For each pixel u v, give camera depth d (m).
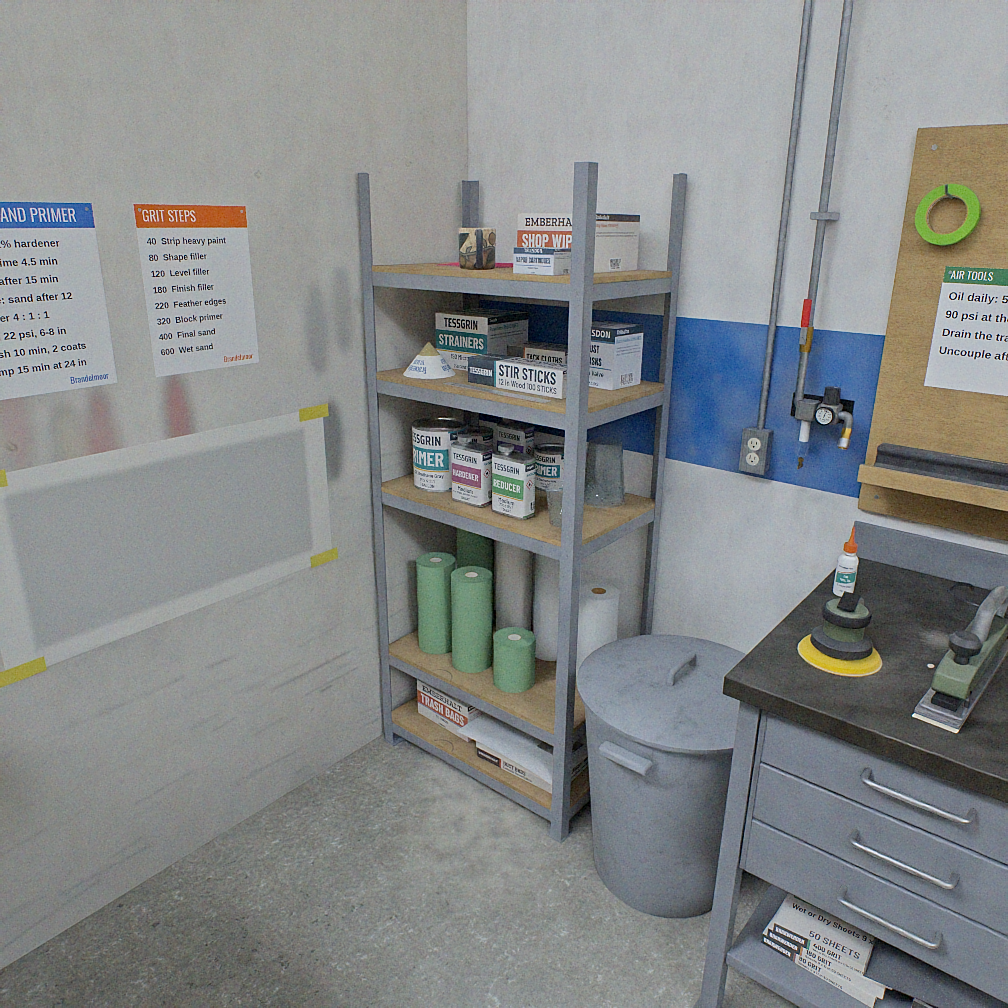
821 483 1.988
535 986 1.811
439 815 2.343
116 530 1.821
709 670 1.989
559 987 1.809
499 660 2.311
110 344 1.719
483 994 1.790
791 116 1.816
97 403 1.726
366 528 2.446
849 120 1.741
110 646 1.872
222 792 2.228
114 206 1.663
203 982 1.807
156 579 1.927
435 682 2.433
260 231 1.943
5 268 1.528
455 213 2.449
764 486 2.088
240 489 2.059
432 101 2.278
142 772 2.012
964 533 1.803
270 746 2.331
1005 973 1.255
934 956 1.327
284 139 1.938
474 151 2.416
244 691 2.213
